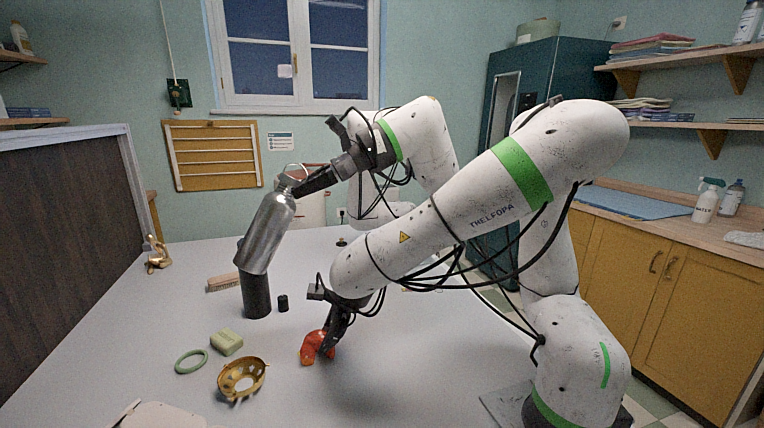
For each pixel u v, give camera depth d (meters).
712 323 1.311
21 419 0.637
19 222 0.755
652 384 1.610
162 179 2.021
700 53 1.478
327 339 0.735
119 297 1.058
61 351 0.818
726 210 1.571
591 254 1.796
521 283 0.717
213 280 1.095
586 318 0.570
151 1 1.724
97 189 1.095
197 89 1.923
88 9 1.655
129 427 0.554
